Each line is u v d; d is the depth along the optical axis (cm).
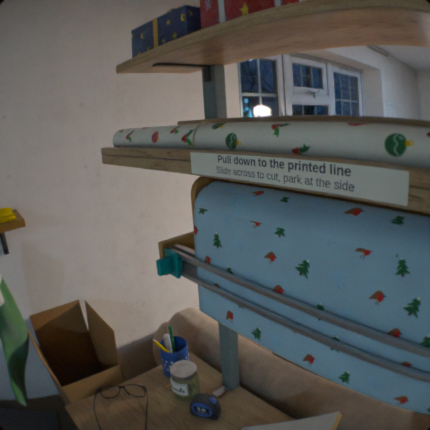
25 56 89.1
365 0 23.4
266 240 46.0
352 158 26.7
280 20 31.8
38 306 107.8
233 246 51.3
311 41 41.8
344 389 72.8
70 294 116.0
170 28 50.5
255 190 51.0
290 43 43.7
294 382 78.8
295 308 42.4
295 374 81.8
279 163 31.0
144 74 120.7
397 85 289.5
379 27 29.9
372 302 34.8
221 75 63.3
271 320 46.4
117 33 109.5
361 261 35.4
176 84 130.8
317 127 29.3
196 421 72.6
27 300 104.7
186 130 43.7
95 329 111.3
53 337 109.2
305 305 41.4
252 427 66.2
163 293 144.4
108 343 102.9
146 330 141.4
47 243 107.7
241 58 56.2
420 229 31.6
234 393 82.1
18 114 93.0
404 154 22.9
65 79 101.3
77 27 98.7
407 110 315.9
